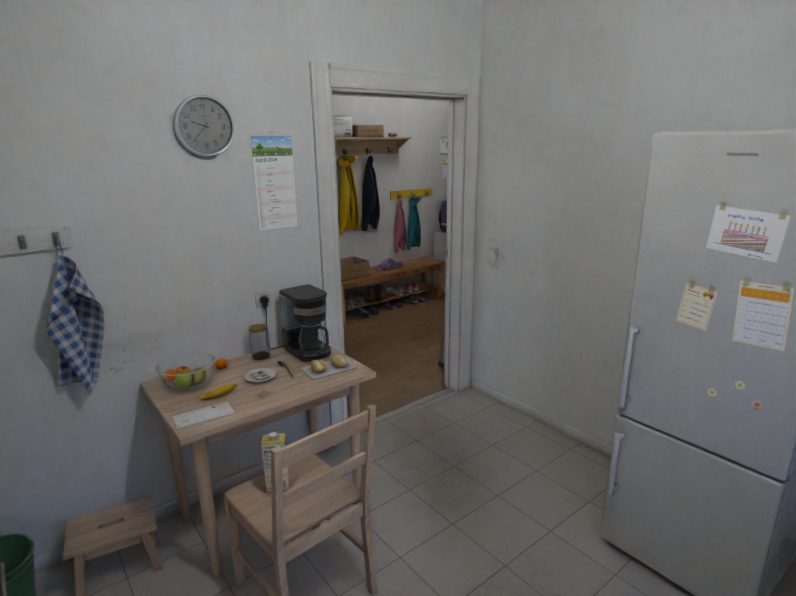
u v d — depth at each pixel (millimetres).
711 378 1829
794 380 1630
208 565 2273
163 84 2139
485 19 3119
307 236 2724
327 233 2780
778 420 1688
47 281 2041
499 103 3159
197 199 2329
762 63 2090
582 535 2416
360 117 5205
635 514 2182
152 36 2076
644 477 2114
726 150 1655
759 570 1828
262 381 2341
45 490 2208
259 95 2398
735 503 1848
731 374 1774
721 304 1756
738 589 1899
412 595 2110
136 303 2267
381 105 5329
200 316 2460
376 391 3823
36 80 1879
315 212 2721
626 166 2613
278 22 2377
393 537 2419
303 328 2538
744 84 2152
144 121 2127
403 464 2961
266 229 2564
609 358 2902
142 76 2086
